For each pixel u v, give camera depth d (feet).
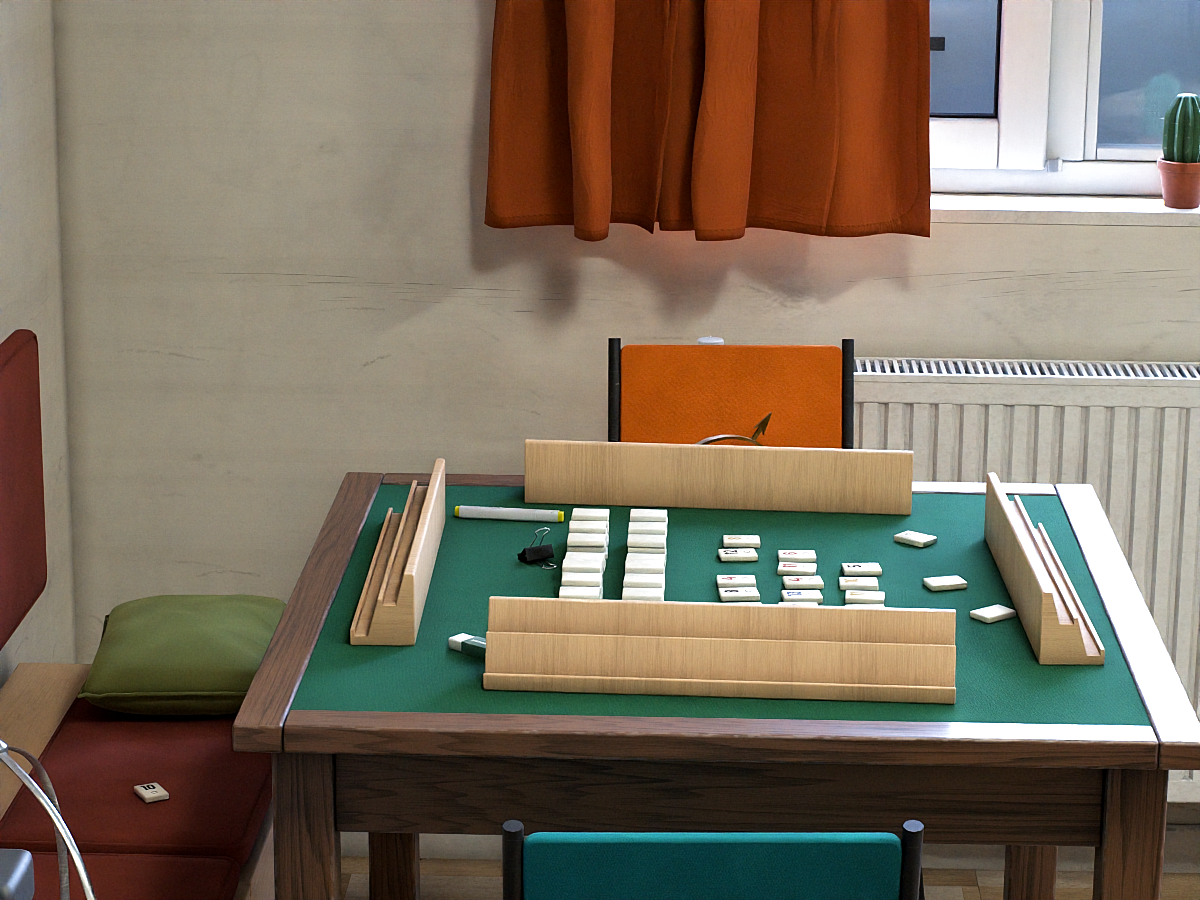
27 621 13.015
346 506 11.002
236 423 13.759
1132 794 8.813
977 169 13.748
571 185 13.215
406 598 9.446
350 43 13.307
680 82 12.893
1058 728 8.771
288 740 8.755
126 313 13.648
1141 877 8.876
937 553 10.519
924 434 13.222
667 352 12.736
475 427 13.725
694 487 11.024
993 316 13.515
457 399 13.695
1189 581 13.348
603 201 12.800
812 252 13.470
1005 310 13.506
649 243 13.485
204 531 13.893
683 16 12.810
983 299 13.497
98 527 13.905
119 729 11.499
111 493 13.862
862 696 9.005
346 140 13.416
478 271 13.544
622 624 9.163
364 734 8.742
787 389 12.748
